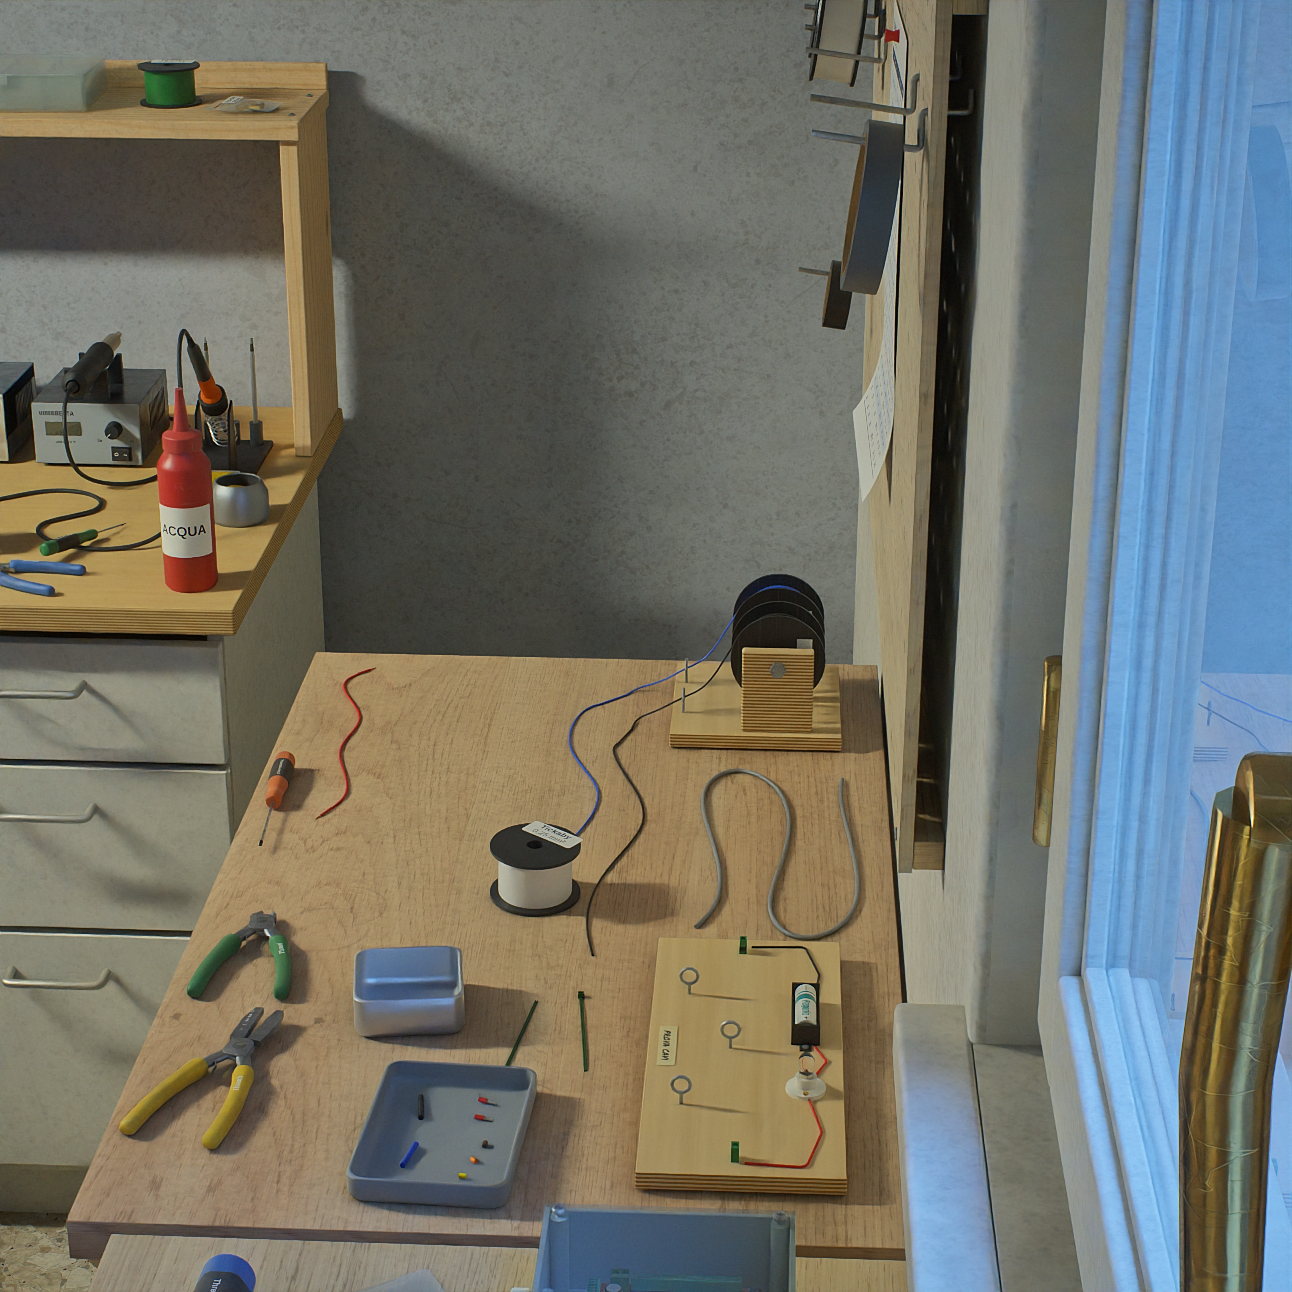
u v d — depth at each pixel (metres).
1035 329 1.150
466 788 2.158
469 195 3.069
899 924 1.981
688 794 2.149
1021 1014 1.279
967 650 1.356
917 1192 1.169
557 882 1.957
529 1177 1.639
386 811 2.118
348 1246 1.538
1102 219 1.058
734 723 2.246
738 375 3.135
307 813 2.114
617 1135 1.683
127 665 2.600
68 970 2.735
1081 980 1.155
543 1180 1.636
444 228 3.086
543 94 3.020
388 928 1.937
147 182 3.083
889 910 1.965
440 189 3.068
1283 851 0.422
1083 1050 1.101
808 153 3.030
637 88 3.012
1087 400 1.095
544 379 3.149
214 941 1.918
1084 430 1.103
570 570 3.241
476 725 2.274
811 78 1.995
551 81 3.014
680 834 2.081
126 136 2.845
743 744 2.226
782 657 2.201
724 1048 1.755
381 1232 1.587
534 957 1.897
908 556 1.467
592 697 2.331
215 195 3.085
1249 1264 0.453
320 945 1.913
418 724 2.276
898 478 1.608
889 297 1.747
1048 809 1.194
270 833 2.080
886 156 1.350
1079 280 1.141
